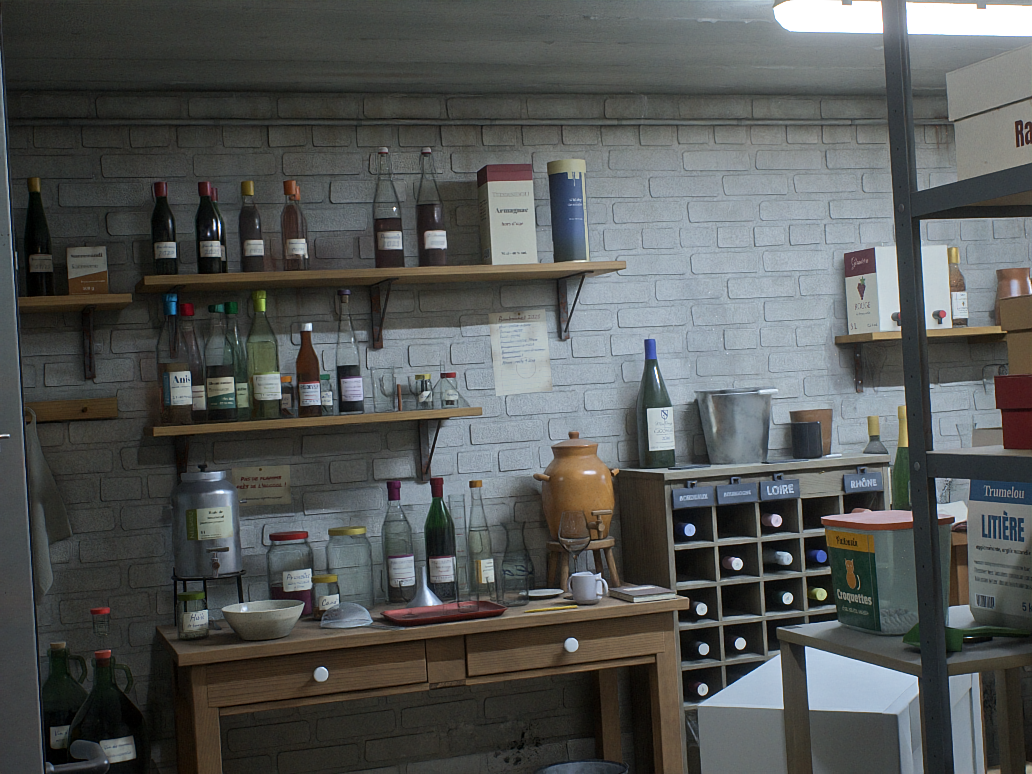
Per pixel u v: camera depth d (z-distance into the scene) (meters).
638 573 4.189
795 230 4.501
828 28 3.227
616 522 4.300
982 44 3.946
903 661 2.119
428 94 4.155
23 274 3.811
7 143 1.295
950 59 4.117
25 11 3.069
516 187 3.991
